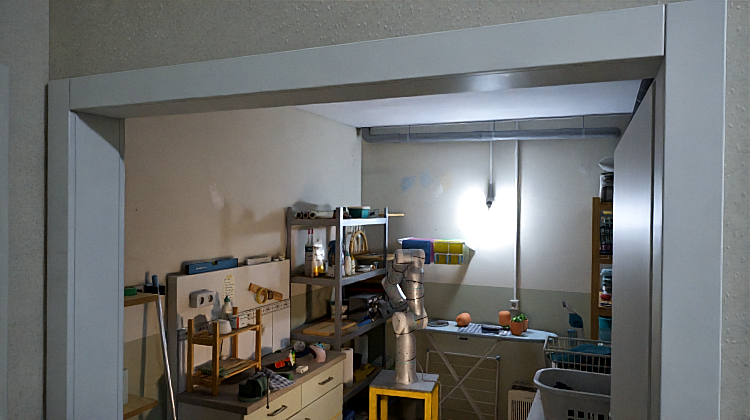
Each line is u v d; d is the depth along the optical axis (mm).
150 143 2540
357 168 4667
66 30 1116
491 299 4284
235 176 3128
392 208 4621
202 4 973
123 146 1232
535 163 4144
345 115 4032
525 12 745
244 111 3197
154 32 1019
